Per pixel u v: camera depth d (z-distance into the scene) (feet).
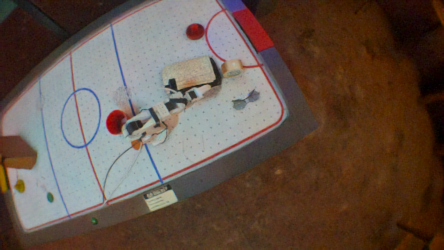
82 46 2.534
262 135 2.303
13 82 3.208
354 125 4.943
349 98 5.110
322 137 4.860
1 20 1.738
